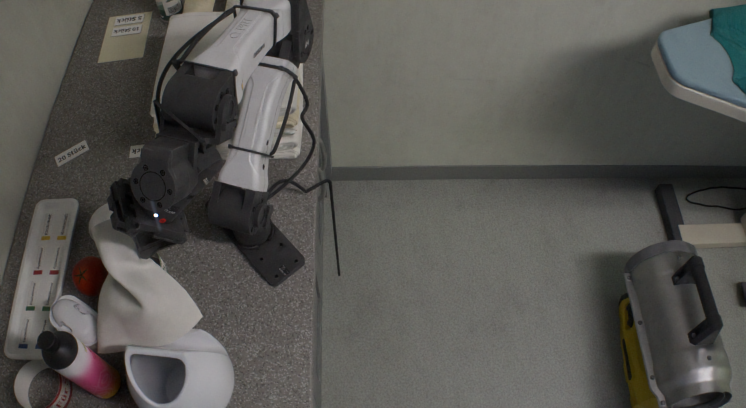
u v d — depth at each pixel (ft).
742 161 6.790
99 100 3.780
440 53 5.286
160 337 2.702
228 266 3.185
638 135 6.347
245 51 2.342
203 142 2.115
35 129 3.563
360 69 5.451
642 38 5.074
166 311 2.667
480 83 5.635
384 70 5.469
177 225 2.432
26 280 3.100
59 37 3.837
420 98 5.817
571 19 4.911
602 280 6.388
